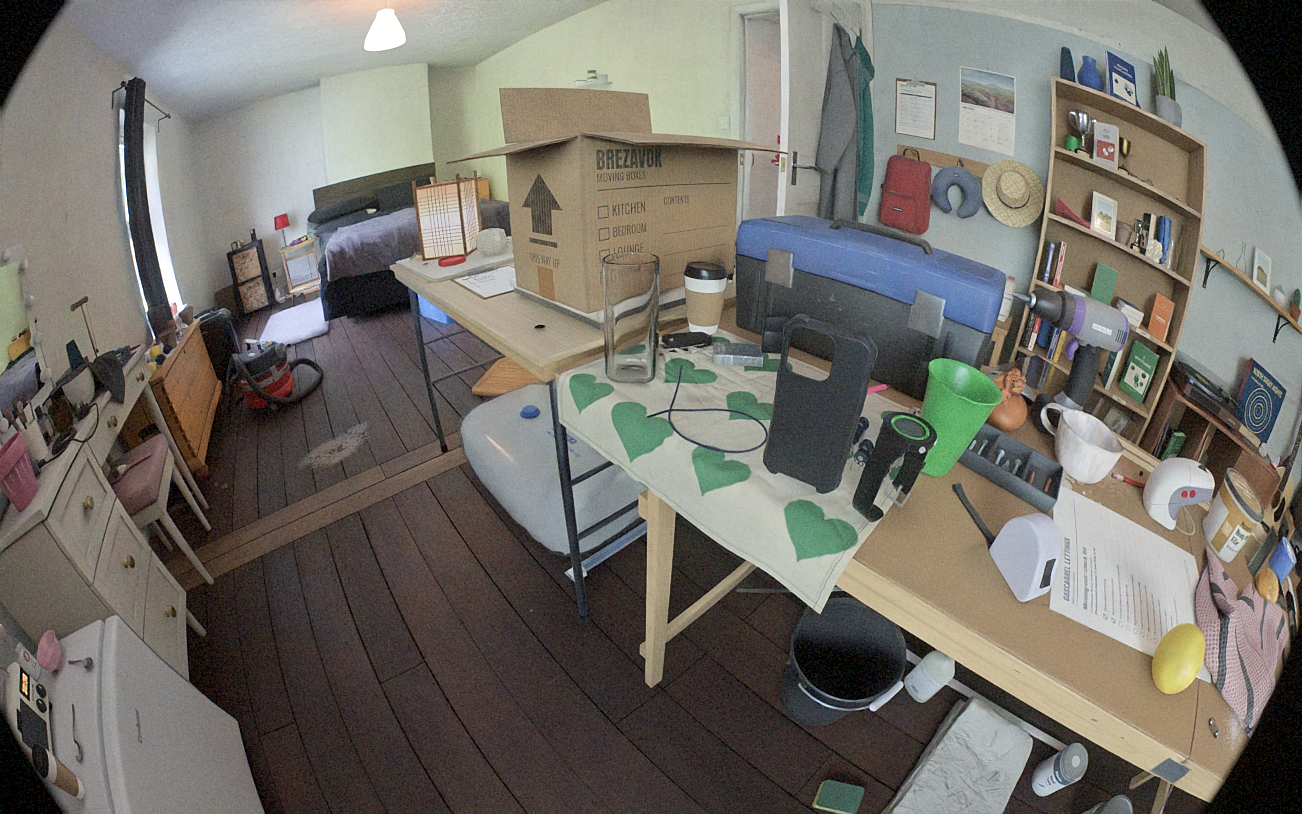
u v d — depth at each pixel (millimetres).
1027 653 212
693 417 501
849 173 1662
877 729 734
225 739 495
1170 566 209
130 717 238
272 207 3661
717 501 418
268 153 3320
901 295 491
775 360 621
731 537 414
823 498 383
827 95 1532
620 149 566
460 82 4449
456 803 621
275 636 891
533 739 778
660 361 619
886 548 328
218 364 2008
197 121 2431
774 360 621
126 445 1052
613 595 1129
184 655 602
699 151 660
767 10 1860
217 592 961
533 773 707
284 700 734
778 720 801
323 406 1969
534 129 678
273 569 1095
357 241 2673
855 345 311
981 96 1288
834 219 1779
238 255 3317
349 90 3382
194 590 937
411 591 1105
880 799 582
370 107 3654
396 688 844
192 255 2670
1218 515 187
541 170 606
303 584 1069
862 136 1705
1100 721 140
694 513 450
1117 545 265
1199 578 168
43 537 242
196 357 1673
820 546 340
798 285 604
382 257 2827
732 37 2111
